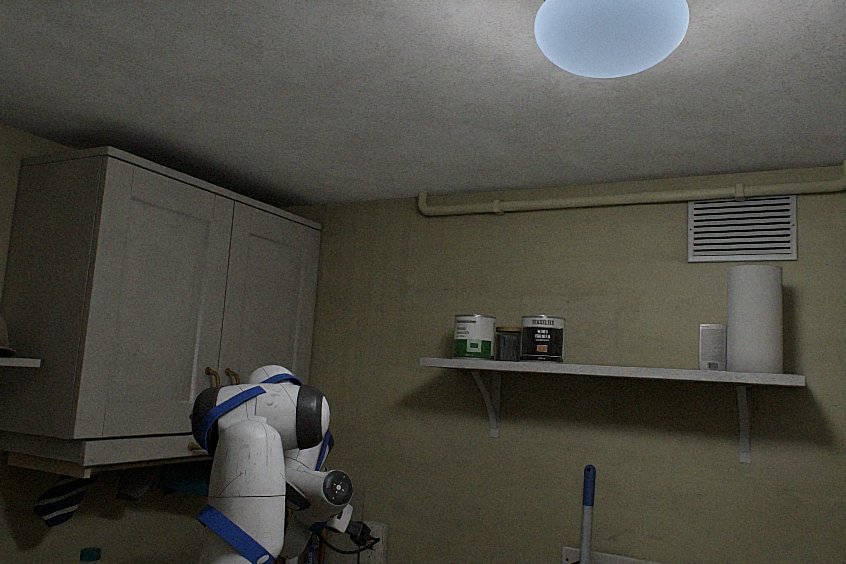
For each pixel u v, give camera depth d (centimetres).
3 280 166.5
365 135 159.4
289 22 109.4
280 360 207.4
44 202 163.6
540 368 161.9
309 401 110.3
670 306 173.2
